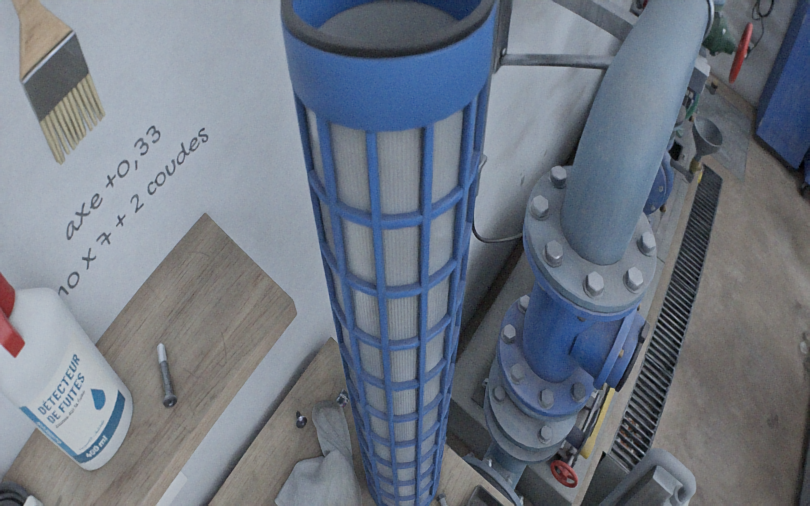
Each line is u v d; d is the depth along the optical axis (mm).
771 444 1617
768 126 2340
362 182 271
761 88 2565
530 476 1456
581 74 1836
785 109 2187
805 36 1847
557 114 1753
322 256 363
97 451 373
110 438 383
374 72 211
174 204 482
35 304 282
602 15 804
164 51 386
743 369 1777
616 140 526
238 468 785
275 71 528
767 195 2275
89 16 301
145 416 415
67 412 325
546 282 653
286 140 601
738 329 1867
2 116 265
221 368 439
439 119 239
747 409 1693
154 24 362
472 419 1507
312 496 743
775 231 2149
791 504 1493
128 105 377
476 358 1587
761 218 2187
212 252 501
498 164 1388
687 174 1468
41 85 246
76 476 384
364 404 483
